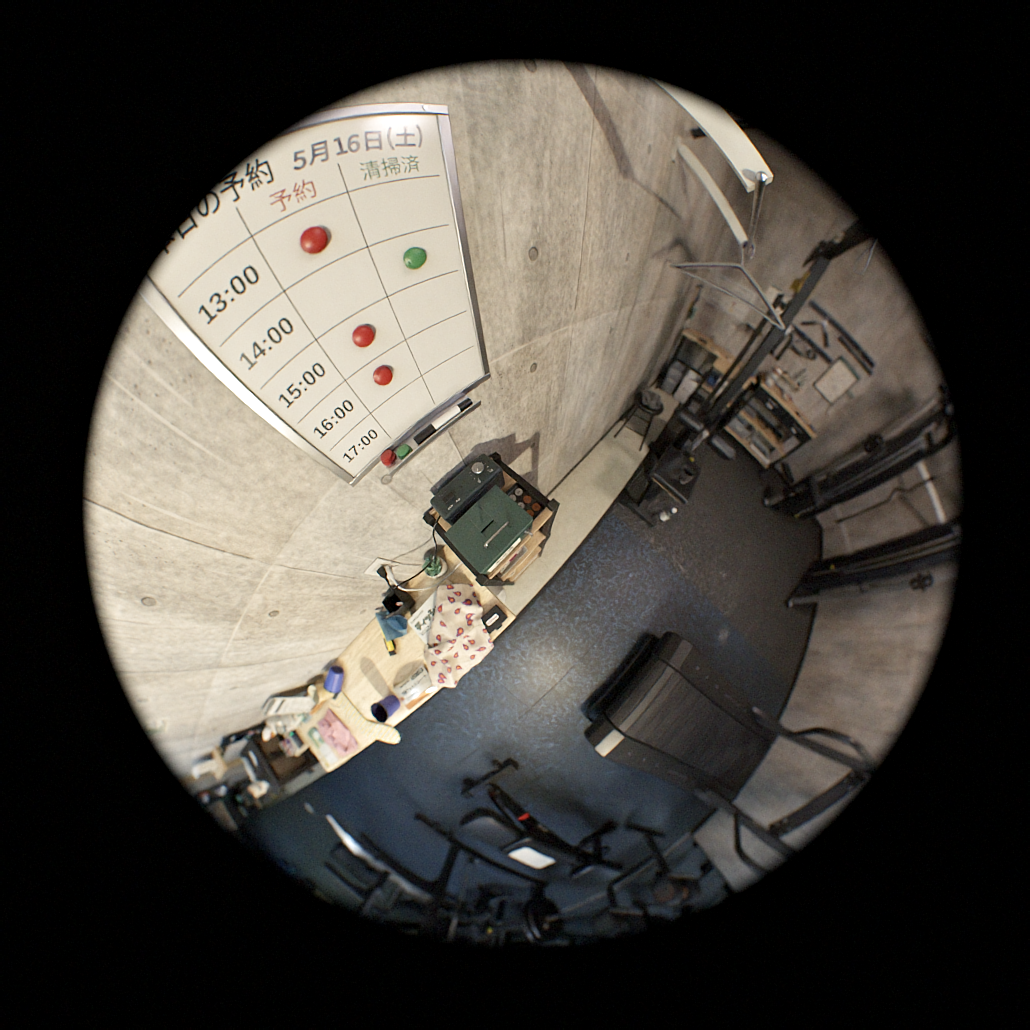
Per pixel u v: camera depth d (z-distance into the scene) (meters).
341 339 0.157
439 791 0.692
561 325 0.443
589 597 1.325
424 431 0.327
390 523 0.471
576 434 1.163
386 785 0.649
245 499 0.151
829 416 0.744
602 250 0.299
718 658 1.029
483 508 0.472
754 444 1.656
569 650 1.192
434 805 0.612
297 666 0.386
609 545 1.459
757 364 0.601
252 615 0.204
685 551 1.401
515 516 0.462
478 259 0.198
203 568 0.099
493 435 0.582
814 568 1.042
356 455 0.284
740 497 1.558
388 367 0.235
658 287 0.600
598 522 1.529
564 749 0.886
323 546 0.326
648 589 1.316
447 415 0.341
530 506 0.573
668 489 1.097
